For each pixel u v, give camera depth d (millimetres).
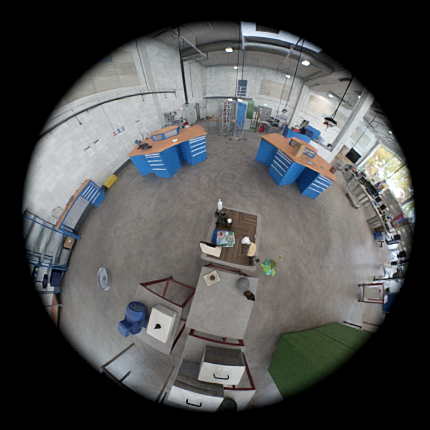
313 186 1756
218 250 583
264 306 1016
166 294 1108
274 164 2102
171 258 1402
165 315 425
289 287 1119
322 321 629
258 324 870
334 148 2343
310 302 906
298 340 466
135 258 1347
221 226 889
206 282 643
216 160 2769
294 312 880
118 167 2797
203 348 354
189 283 1223
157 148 1666
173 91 3040
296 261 1325
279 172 2017
